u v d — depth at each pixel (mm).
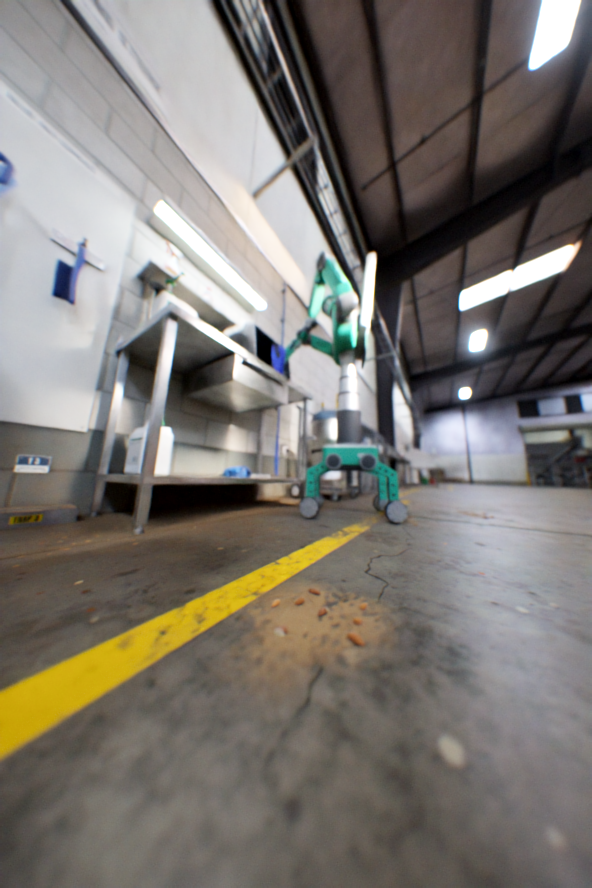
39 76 1023
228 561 536
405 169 5155
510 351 12045
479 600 391
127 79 1330
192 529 837
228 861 120
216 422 1699
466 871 119
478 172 5269
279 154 2783
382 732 183
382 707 203
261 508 1433
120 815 135
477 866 120
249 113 2328
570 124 4642
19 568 466
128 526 856
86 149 1149
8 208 910
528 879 117
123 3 1353
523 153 4969
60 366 1003
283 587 418
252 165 2308
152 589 397
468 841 129
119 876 114
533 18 3529
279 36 2817
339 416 1353
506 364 14373
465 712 200
